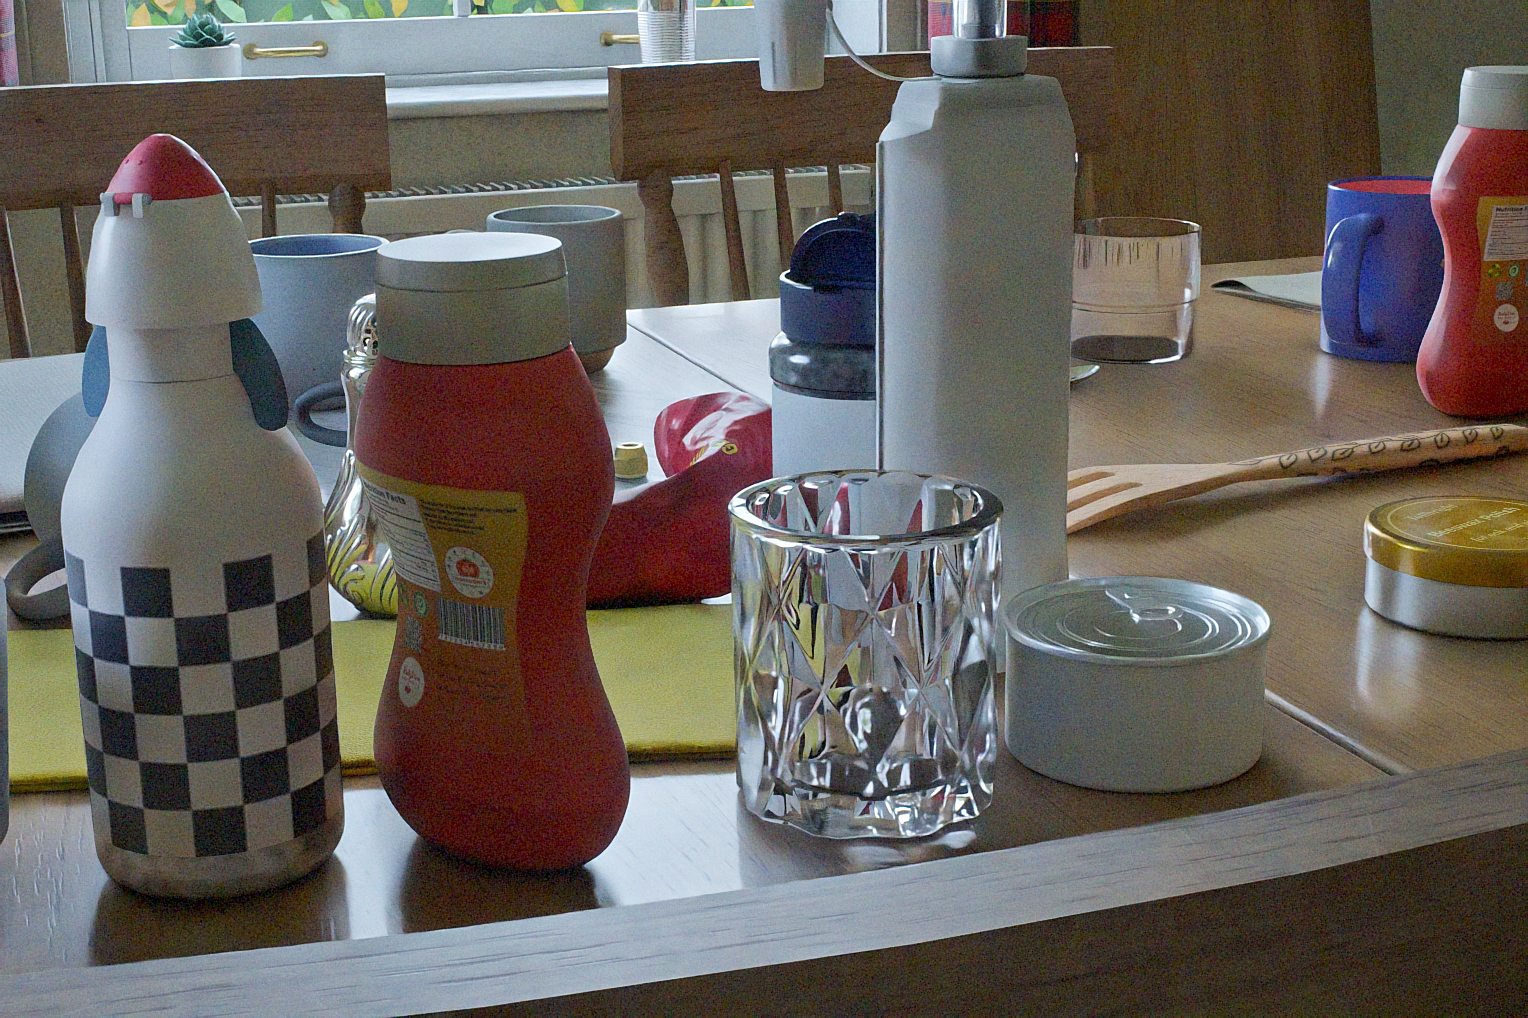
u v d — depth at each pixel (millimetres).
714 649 818
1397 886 307
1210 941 296
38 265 2557
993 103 744
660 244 1790
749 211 2737
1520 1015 323
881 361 772
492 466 596
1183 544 959
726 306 1535
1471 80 1139
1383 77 3107
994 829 671
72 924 618
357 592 857
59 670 809
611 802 628
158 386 599
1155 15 2929
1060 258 775
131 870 624
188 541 594
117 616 602
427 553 623
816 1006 279
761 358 1360
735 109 1805
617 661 812
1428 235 1295
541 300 602
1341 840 309
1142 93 2927
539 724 620
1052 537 801
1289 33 2997
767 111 1817
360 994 270
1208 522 992
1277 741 736
